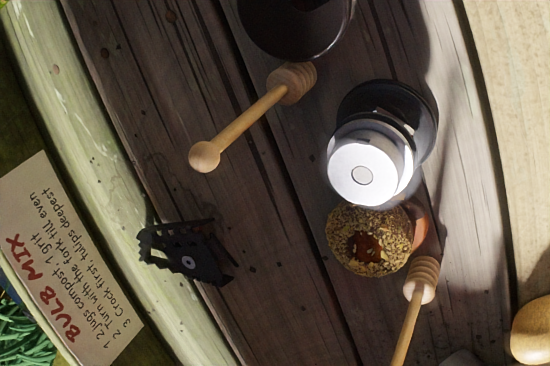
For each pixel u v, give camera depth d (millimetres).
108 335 432
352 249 274
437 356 329
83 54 331
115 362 434
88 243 430
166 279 424
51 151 408
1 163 361
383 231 257
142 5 287
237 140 309
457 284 290
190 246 347
